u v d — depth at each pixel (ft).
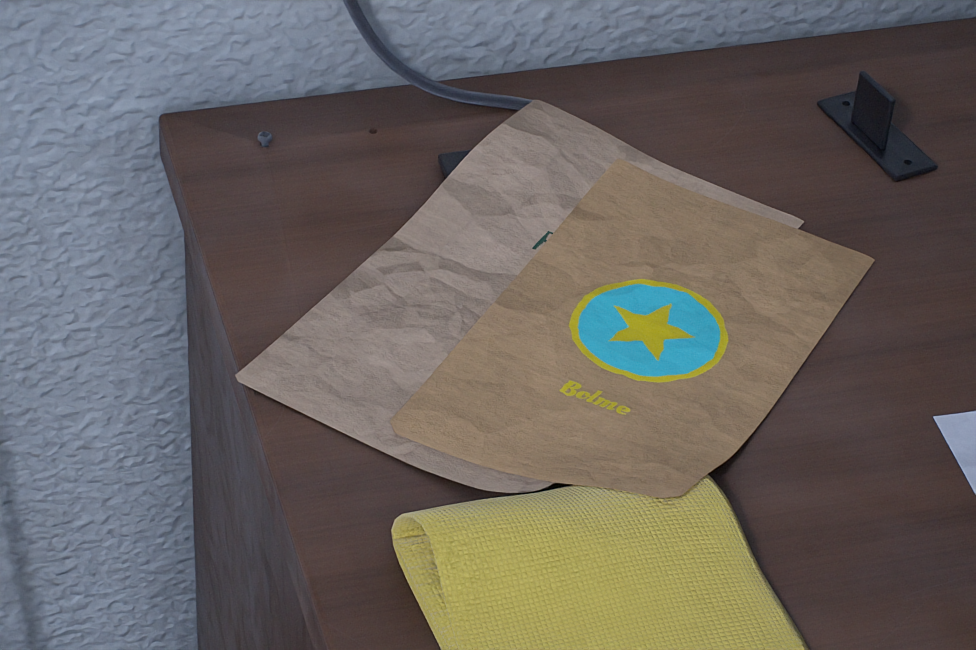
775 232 3.630
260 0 3.723
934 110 3.910
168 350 4.129
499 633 2.970
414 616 3.017
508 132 3.724
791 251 3.600
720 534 3.088
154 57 3.737
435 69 3.902
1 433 4.144
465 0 3.831
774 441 3.296
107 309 4.033
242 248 3.544
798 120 3.867
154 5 3.676
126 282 4.007
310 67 3.831
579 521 3.053
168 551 4.442
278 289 3.479
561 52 3.952
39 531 4.318
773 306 3.503
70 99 3.743
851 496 3.224
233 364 3.387
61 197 3.859
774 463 3.263
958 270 3.601
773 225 3.643
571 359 3.388
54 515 4.303
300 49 3.803
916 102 3.924
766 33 4.046
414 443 3.245
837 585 3.099
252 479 3.597
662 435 3.266
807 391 3.377
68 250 3.931
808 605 3.070
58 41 3.669
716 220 3.646
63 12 3.639
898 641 3.032
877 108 3.778
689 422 3.297
